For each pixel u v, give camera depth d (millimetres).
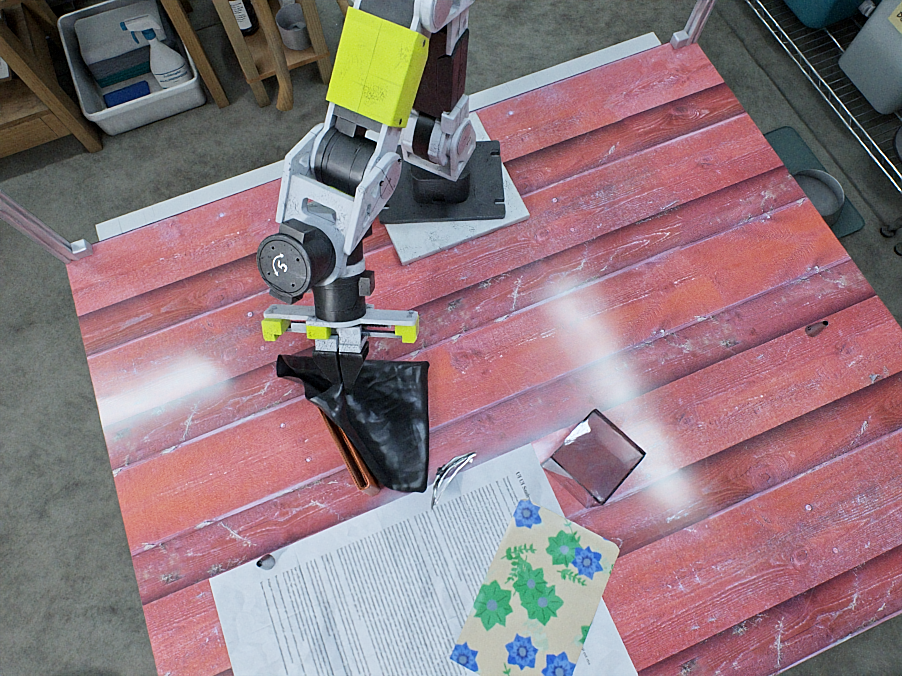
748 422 721
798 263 789
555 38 1907
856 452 707
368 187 491
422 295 782
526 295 780
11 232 1702
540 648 642
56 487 1465
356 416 726
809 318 764
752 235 804
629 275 787
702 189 828
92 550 1415
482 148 832
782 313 766
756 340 755
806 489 694
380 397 727
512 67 1871
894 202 1693
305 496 700
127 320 776
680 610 654
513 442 717
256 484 705
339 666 640
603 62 908
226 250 808
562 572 667
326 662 642
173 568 676
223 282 792
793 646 641
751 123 864
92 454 1490
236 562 677
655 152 850
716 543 676
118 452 720
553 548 675
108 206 1726
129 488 706
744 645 642
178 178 1754
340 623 654
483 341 760
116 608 1373
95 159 1780
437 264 796
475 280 788
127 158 1779
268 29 1506
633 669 636
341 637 650
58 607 1375
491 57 1885
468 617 653
